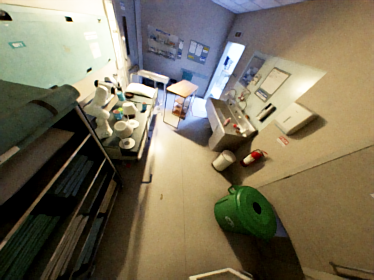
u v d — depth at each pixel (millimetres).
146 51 3591
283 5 1710
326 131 1099
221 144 2147
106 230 1305
